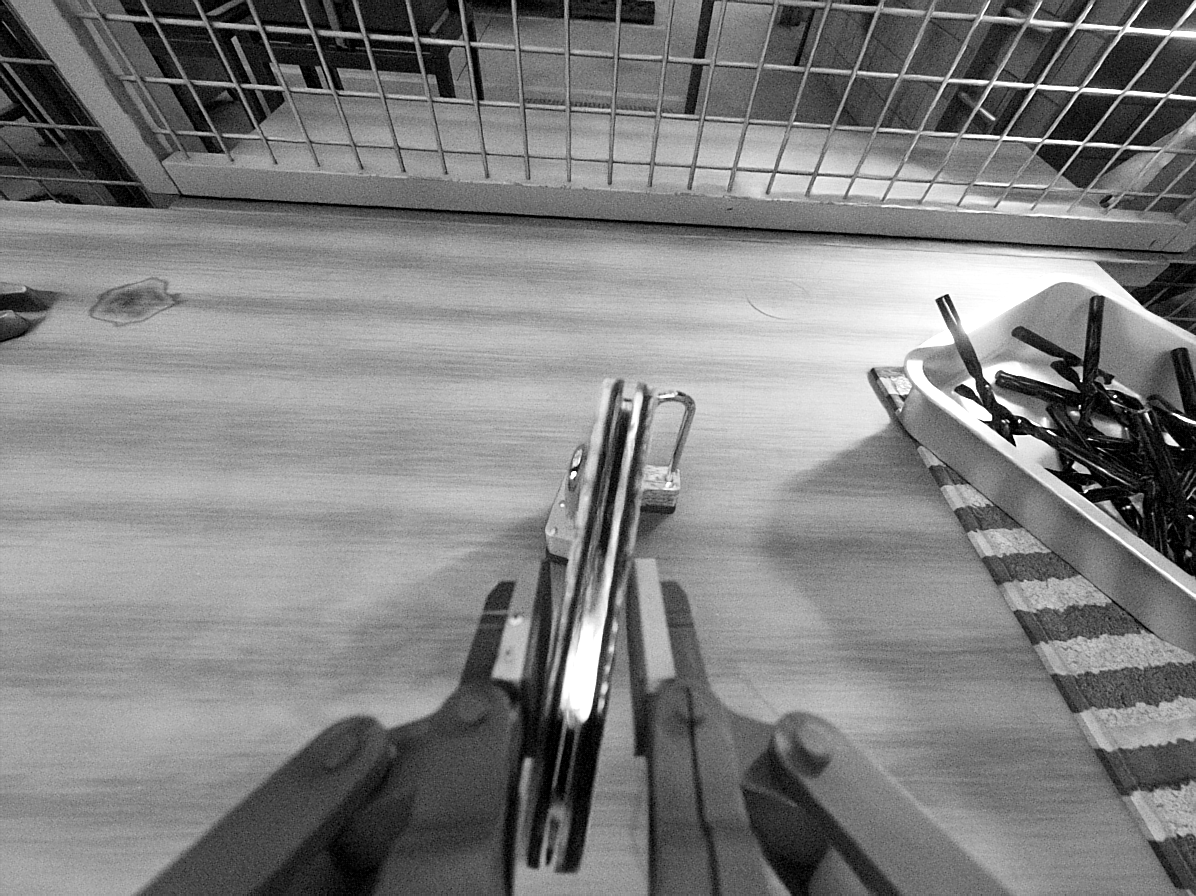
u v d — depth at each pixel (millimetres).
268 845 59
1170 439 327
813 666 229
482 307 374
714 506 279
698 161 557
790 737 73
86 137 1915
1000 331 347
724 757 70
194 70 2443
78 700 202
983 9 340
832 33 3635
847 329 386
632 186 439
